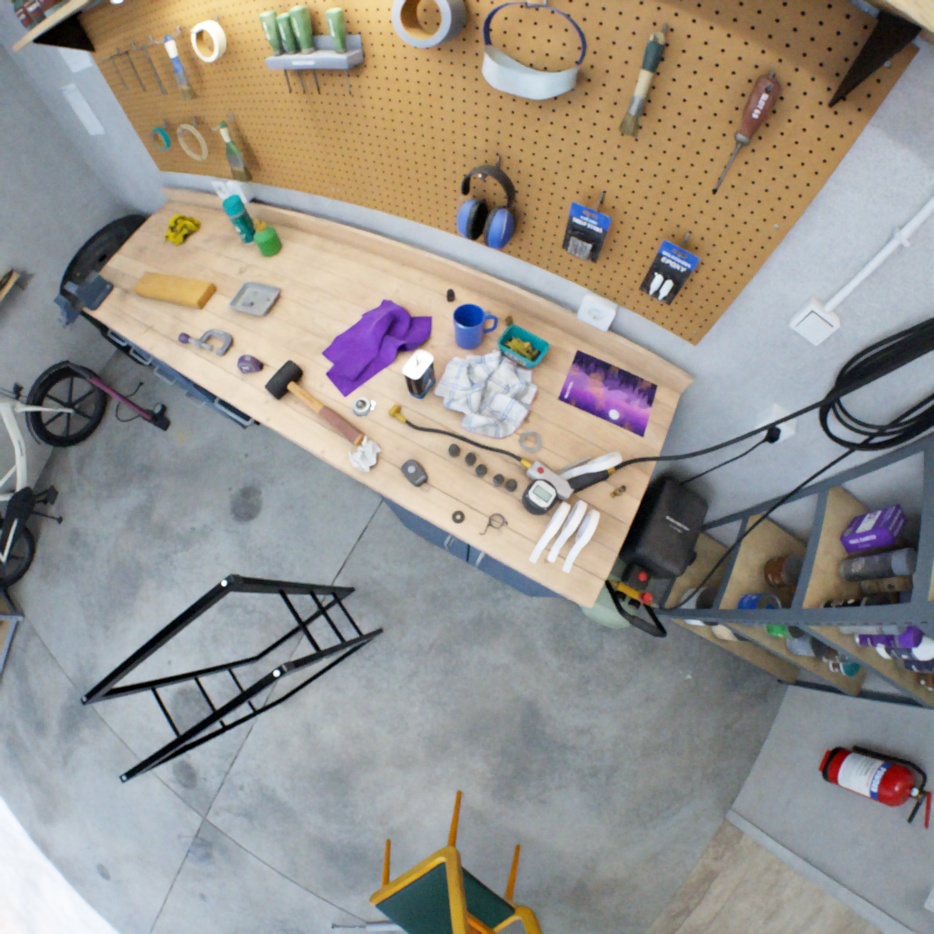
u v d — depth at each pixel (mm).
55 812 1306
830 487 881
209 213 1209
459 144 661
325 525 1804
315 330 1032
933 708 686
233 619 1687
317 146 797
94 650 1618
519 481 917
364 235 1043
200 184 1155
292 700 1596
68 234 1382
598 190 622
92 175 1298
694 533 1247
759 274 597
